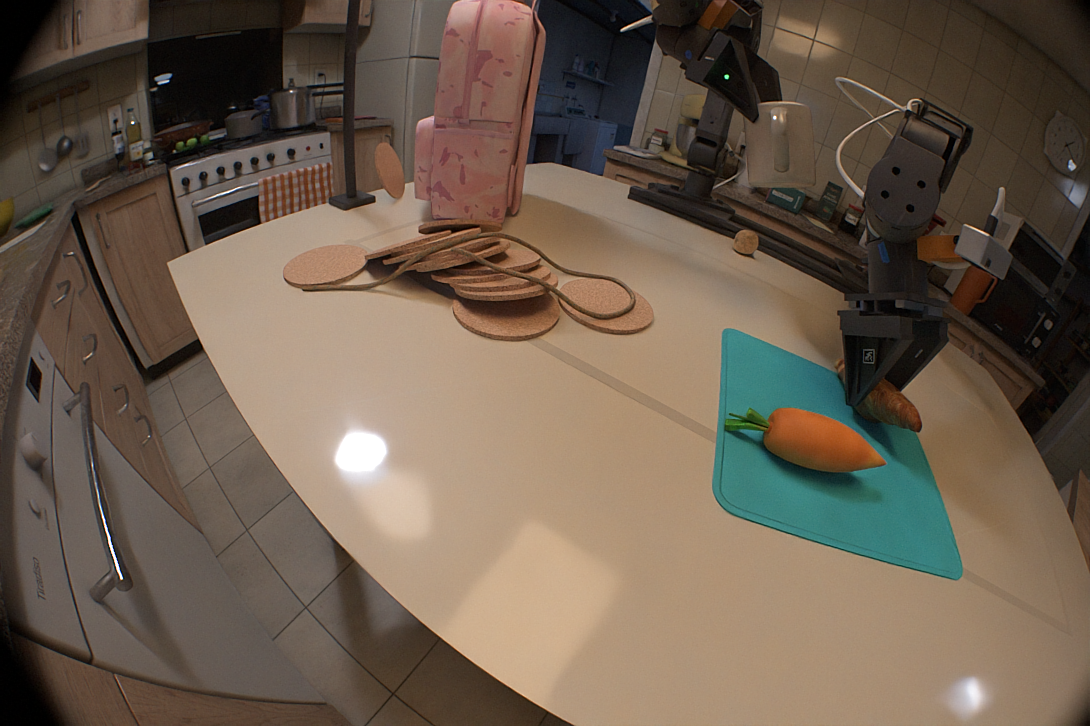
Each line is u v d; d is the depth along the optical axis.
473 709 0.619
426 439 0.211
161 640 0.189
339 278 0.319
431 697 0.619
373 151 1.606
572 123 3.944
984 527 0.210
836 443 0.215
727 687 0.125
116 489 0.306
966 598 0.153
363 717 0.532
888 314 0.252
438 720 0.579
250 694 0.272
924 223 0.183
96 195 0.510
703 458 0.239
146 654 0.146
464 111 0.365
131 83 0.582
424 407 0.229
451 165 0.399
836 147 1.309
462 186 0.417
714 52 0.290
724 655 0.138
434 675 0.664
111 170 0.702
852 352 0.291
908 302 0.230
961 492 0.246
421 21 1.239
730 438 0.256
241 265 0.319
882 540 0.196
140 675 0.116
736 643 0.143
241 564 0.703
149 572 0.267
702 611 0.157
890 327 0.235
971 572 0.171
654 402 0.274
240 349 0.227
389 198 0.541
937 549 0.189
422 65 1.417
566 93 4.430
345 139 0.430
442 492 0.186
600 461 0.223
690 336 0.360
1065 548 0.176
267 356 0.229
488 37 0.315
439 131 0.376
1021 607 0.133
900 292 0.228
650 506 0.204
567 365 0.289
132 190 0.648
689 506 0.207
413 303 0.316
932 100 0.915
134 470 0.426
